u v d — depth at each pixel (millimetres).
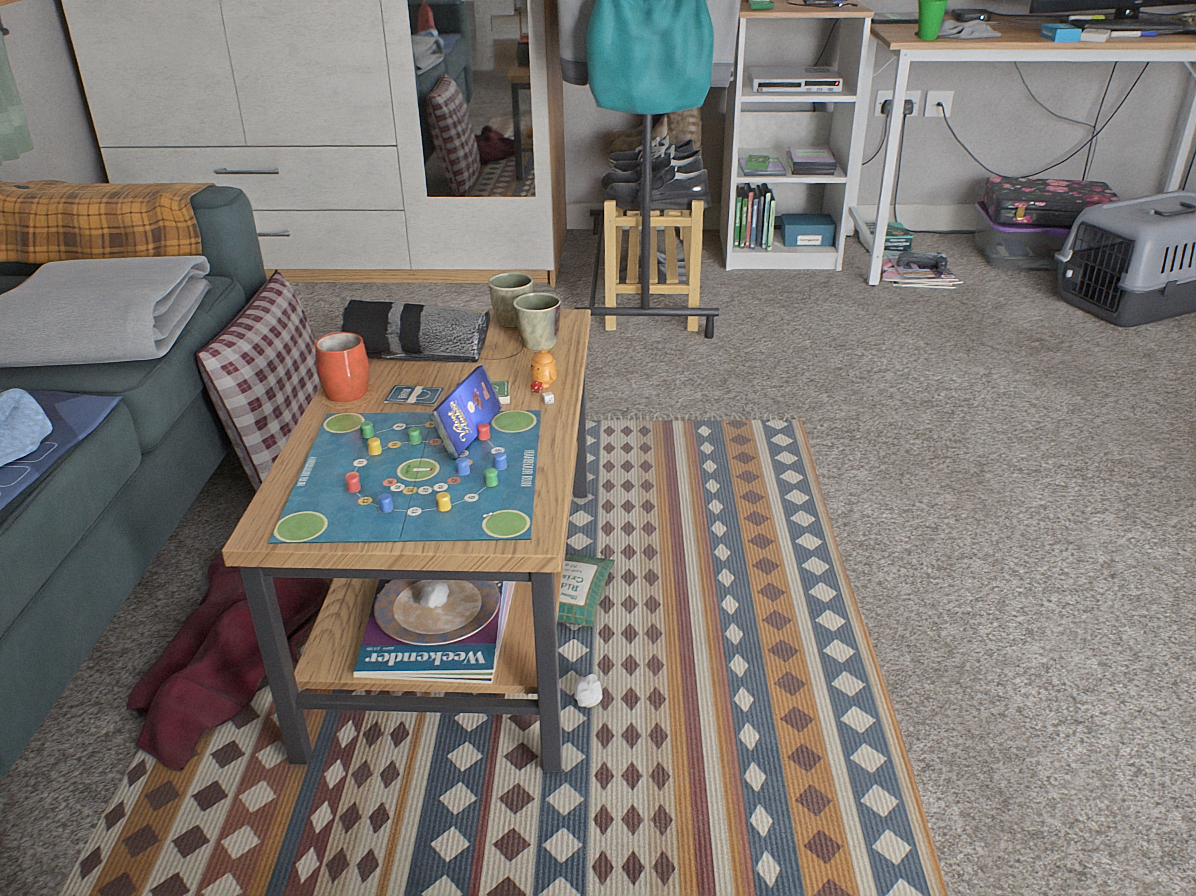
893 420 2453
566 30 2545
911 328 2910
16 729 1410
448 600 1616
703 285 3210
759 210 3272
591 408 2524
